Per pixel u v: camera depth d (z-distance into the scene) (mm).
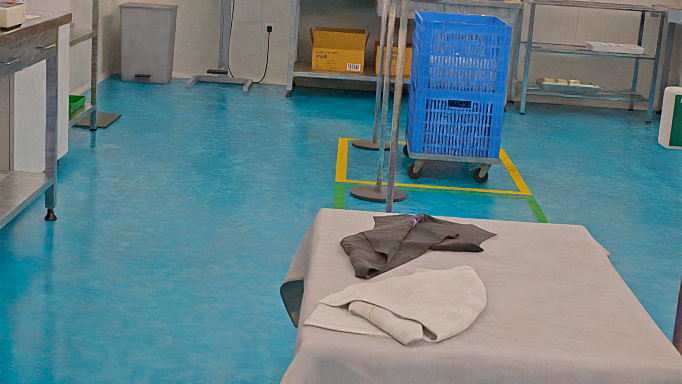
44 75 4940
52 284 3758
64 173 5304
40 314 3478
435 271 1843
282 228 4627
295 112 7407
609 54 8544
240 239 4429
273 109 7463
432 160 6185
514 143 6853
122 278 3867
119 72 8602
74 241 4251
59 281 3792
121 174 5363
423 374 1639
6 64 3626
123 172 5406
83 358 3165
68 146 5897
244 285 3883
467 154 5645
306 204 5042
